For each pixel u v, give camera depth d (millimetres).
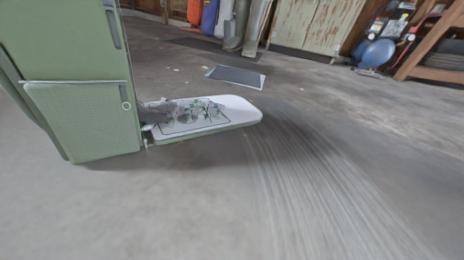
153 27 1780
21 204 251
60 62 227
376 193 377
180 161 361
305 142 495
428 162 513
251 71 1016
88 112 258
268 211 300
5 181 274
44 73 226
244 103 605
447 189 428
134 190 291
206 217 274
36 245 217
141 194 287
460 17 1250
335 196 351
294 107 687
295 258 247
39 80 228
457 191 429
